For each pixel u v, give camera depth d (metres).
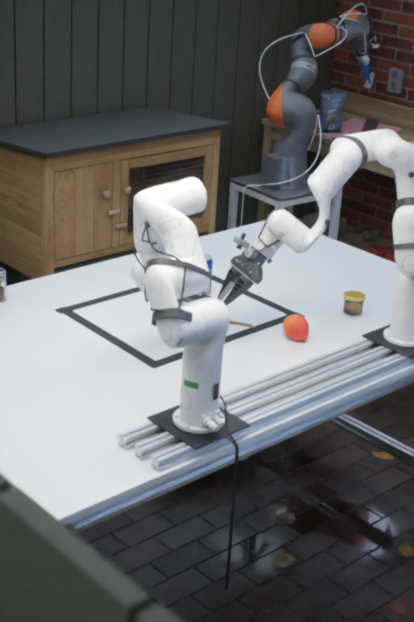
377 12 5.709
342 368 2.909
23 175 4.413
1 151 4.500
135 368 2.905
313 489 4.019
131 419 2.648
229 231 3.977
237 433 2.590
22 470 2.409
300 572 3.553
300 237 2.954
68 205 4.403
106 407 2.697
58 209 4.375
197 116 4.971
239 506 3.888
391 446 3.916
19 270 4.613
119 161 4.508
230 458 2.601
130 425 2.621
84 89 4.944
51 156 4.203
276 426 2.665
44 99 4.818
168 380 2.851
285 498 3.953
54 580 0.664
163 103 5.293
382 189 5.959
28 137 4.486
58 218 4.390
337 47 5.970
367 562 3.624
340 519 3.849
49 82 4.802
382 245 5.847
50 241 4.403
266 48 5.273
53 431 2.574
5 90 4.663
